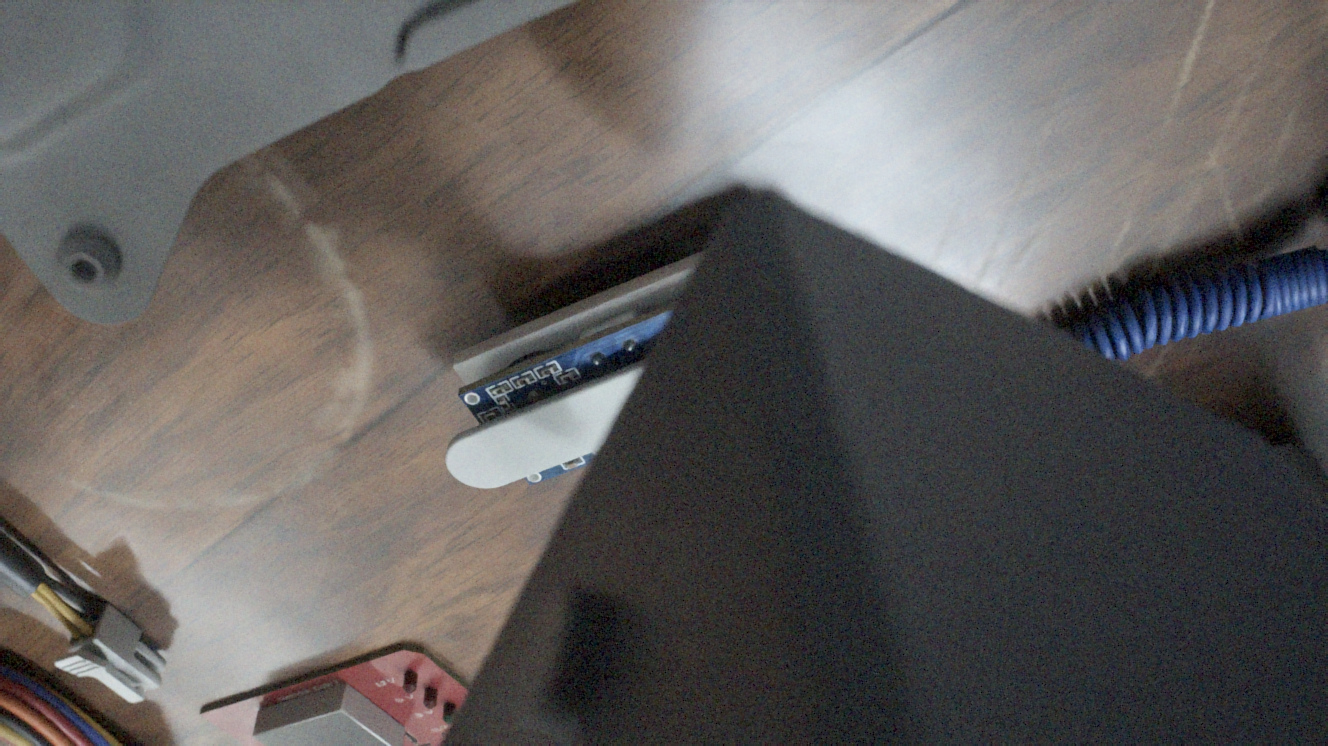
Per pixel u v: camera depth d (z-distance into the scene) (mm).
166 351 149
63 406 156
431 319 147
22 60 75
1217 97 126
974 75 124
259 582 186
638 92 125
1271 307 137
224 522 175
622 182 134
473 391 138
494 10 78
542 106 126
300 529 177
